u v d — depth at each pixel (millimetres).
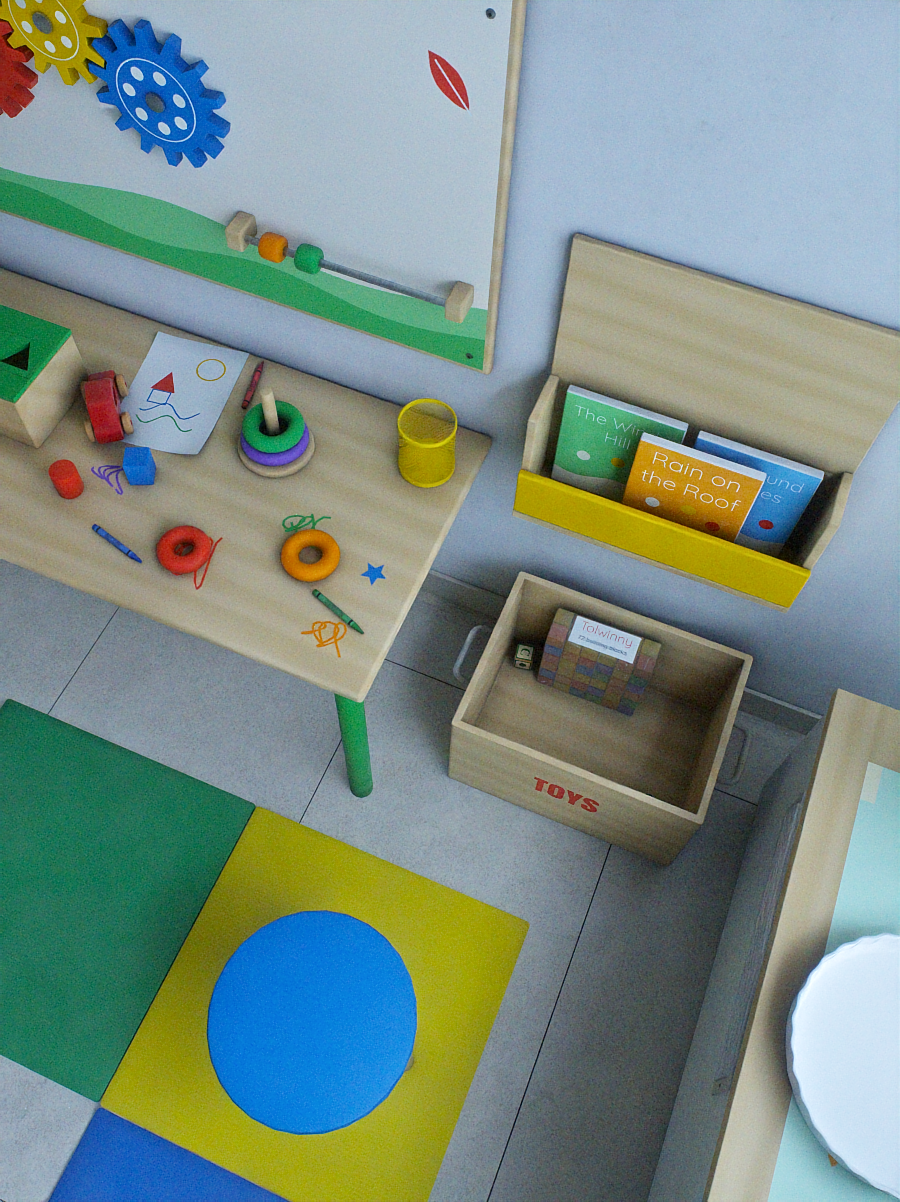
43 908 1670
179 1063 1564
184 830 1739
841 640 1596
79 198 1424
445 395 1491
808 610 1567
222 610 1367
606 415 1335
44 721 1828
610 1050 1596
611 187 1097
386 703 1872
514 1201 1494
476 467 1493
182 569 1376
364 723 1530
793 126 965
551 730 1813
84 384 1471
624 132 1038
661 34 943
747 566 1354
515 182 1140
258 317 1515
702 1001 1635
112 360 1573
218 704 1863
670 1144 1426
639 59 971
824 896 1271
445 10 985
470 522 1740
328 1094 1283
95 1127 1519
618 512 1370
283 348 1552
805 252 1068
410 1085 1556
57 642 1916
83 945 1644
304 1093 1283
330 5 1029
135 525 1429
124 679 1882
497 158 1099
